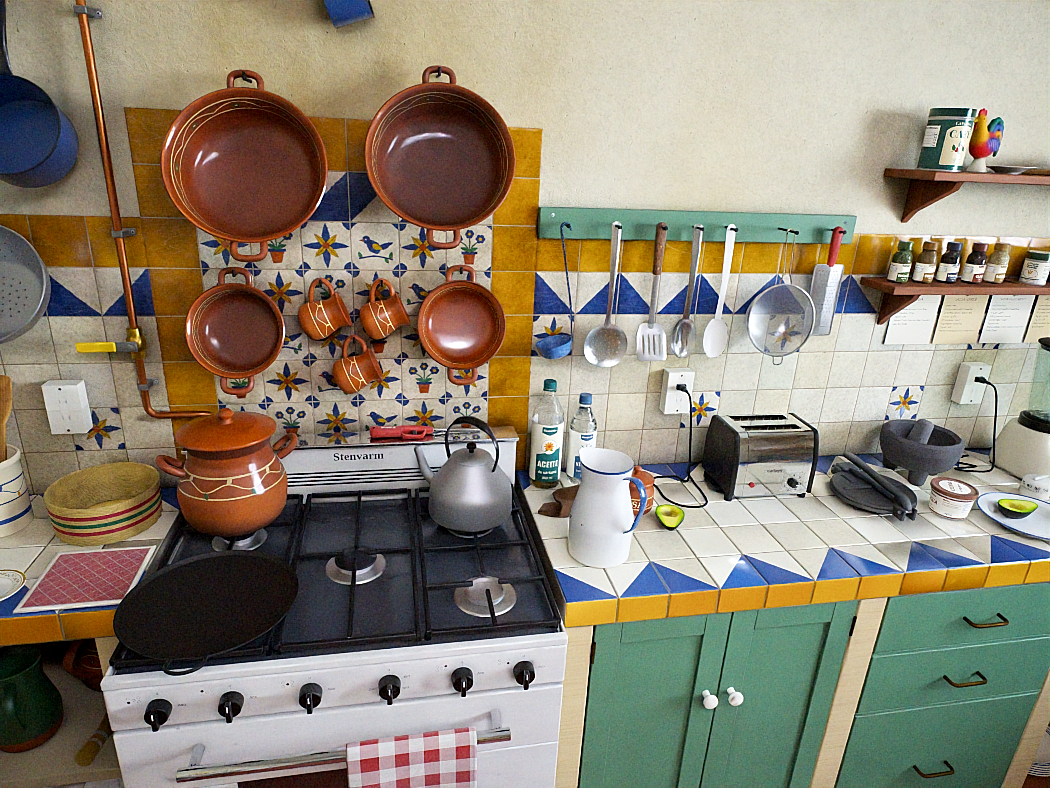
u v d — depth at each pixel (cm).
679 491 169.4
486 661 117.8
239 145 136.1
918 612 147.4
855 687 152.2
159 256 141.6
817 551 146.6
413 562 134.2
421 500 163.5
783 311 170.5
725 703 146.1
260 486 134.2
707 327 166.9
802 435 163.1
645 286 164.6
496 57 140.5
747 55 149.9
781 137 158.0
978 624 148.3
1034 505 163.8
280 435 157.1
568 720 139.1
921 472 175.5
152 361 148.9
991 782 175.4
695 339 166.8
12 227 134.6
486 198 143.0
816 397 185.6
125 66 128.8
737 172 159.0
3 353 142.5
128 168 134.9
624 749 146.2
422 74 133.6
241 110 132.1
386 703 117.0
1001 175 153.4
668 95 149.7
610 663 135.7
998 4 156.5
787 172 161.3
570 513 139.2
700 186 158.5
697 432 182.3
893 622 147.0
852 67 155.3
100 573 127.5
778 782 160.1
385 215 147.2
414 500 163.4
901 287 163.6
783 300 169.2
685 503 163.9
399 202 140.1
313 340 153.9
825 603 141.1
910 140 164.3
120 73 129.1
